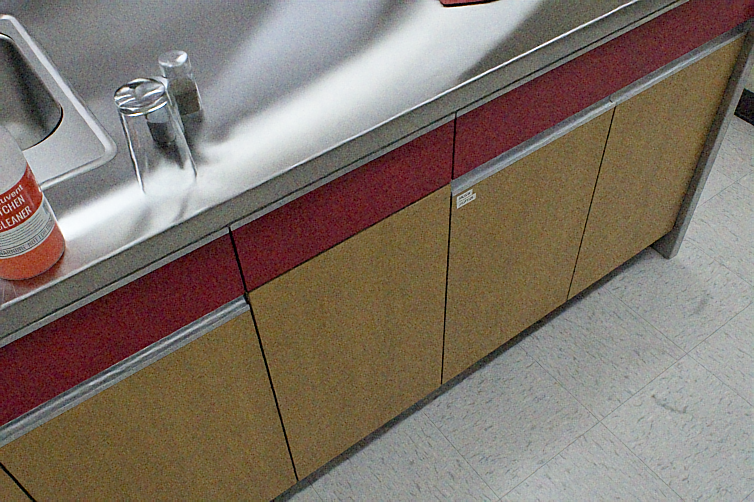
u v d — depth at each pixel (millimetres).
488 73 1015
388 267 1198
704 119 1600
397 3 1148
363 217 1077
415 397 1566
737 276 1919
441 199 1171
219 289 981
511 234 1384
